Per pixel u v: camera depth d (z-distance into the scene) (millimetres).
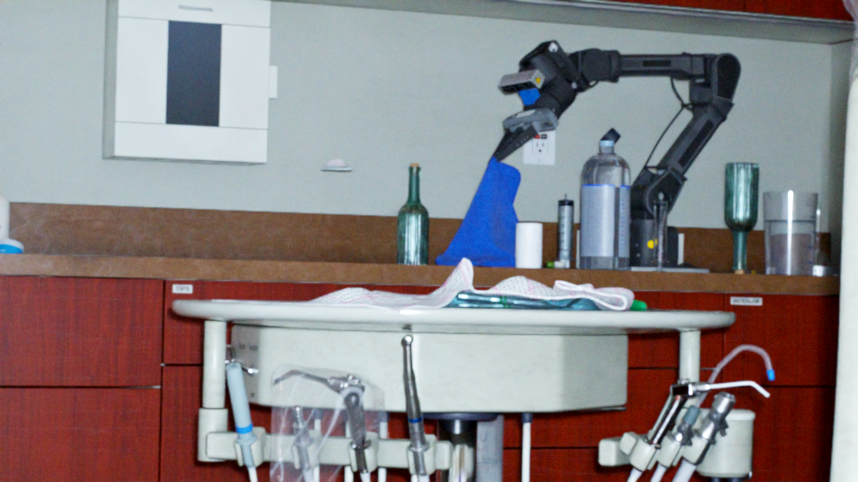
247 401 2223
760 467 3476
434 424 3250
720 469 2578
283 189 3756
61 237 3584
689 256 4060
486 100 3914
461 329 2229
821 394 3525
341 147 3801
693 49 4088
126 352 3063
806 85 4187
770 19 3820
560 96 3506
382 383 2344
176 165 3680
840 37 4087
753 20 3806
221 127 3603
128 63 3540
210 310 2258
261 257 3723
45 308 3017
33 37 3586
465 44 3899
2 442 2991
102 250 3612
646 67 3595
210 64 3703
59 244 3583
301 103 3772
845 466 1302
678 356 3419
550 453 3327
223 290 3121
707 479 3437
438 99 3876
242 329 2465
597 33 4007
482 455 2739
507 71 3932
